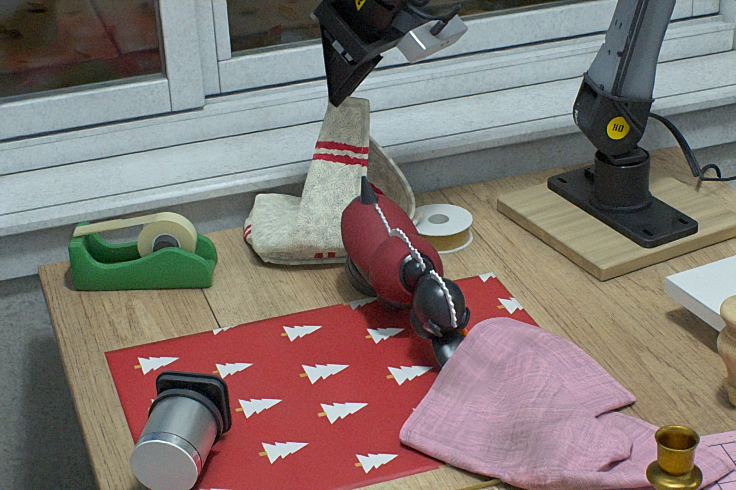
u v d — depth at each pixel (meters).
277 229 1.592
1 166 1.699
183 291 1.550
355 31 1.481
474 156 1.770
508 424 1.299
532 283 1.535
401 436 1.284
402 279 1.411
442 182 1.772
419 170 1.754
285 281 1.560
